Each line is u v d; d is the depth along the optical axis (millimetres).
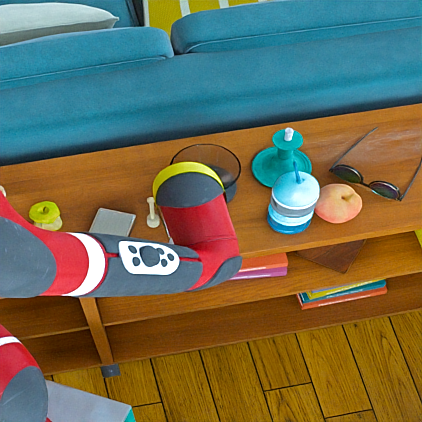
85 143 1802
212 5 2296
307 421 2233
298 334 2344
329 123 1811
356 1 1824
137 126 1782
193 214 1359
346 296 2278
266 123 1867
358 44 1827
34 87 1765
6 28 1850
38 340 2239
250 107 1797
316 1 1820
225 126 1846
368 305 2295
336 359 2312
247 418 2235
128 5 2340
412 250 2033
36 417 1343
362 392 2271
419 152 1781
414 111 1828
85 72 1777
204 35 1786
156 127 1798
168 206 1371
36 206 1641
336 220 1664
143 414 2237
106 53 1762
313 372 2295
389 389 2275
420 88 1854
